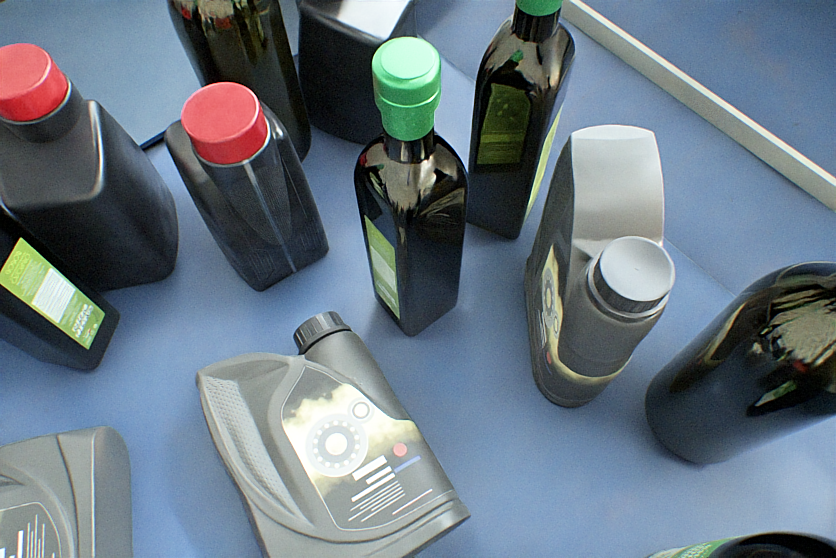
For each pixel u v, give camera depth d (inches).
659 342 20.23
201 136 15.05
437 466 16.81
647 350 20.11
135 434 19.11
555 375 17.57
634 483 18.23
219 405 17.30
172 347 20.41
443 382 19.73
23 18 25.31
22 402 19.63
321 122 23.87
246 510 16.31
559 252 15.82
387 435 16.76
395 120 12.26
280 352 20.27
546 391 19.14
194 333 20.63
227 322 20.79
